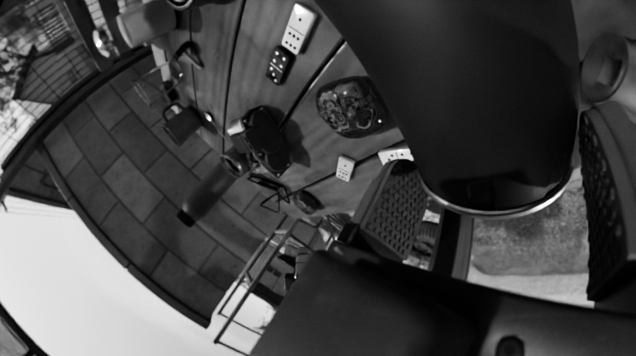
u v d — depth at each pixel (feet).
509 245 3.295
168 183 2.575
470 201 0.176
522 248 3.066
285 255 4.549
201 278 2.519
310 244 6.710
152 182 2.427
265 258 13.551
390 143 0.645
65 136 1.485
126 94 2.281
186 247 2.522
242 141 0.770
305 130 0.841
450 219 2.212
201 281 2.505
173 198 2.577
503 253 3.615
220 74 0.794
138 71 2.438
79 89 1.638
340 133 0.613
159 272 2.182
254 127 0.767
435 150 0.167
